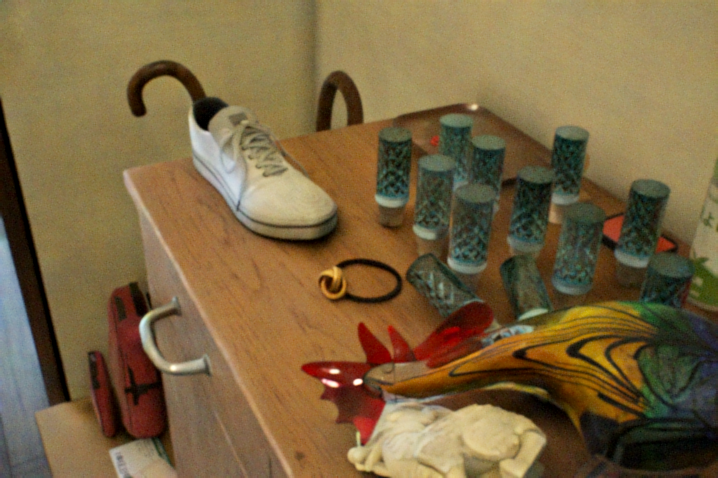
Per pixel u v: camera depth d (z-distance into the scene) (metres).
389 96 1.260
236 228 0.773
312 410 0.572
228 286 0.694
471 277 0.677
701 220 0.661
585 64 0.848
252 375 0.601
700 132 0.733
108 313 1.407
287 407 0.574
